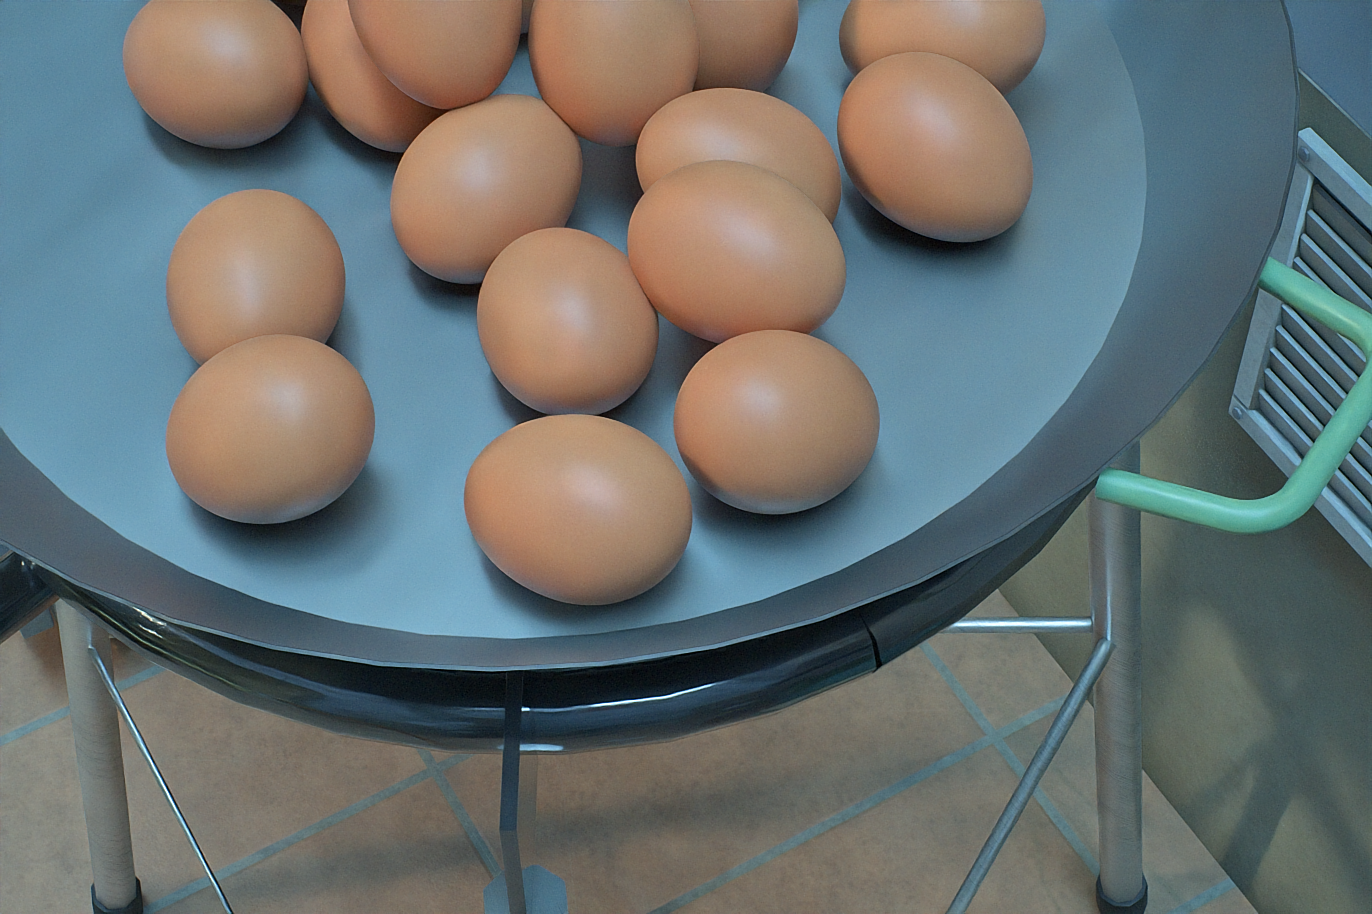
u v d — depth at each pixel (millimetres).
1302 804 1280
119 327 666
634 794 1423
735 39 675
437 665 555
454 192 644
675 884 1389
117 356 660
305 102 716
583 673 629
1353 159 1019
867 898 1383
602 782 1428
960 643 1483
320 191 695
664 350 660
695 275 611
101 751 1205
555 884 638
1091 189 693
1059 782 1426
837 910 1378
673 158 647
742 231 607
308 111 714
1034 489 602
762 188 614
